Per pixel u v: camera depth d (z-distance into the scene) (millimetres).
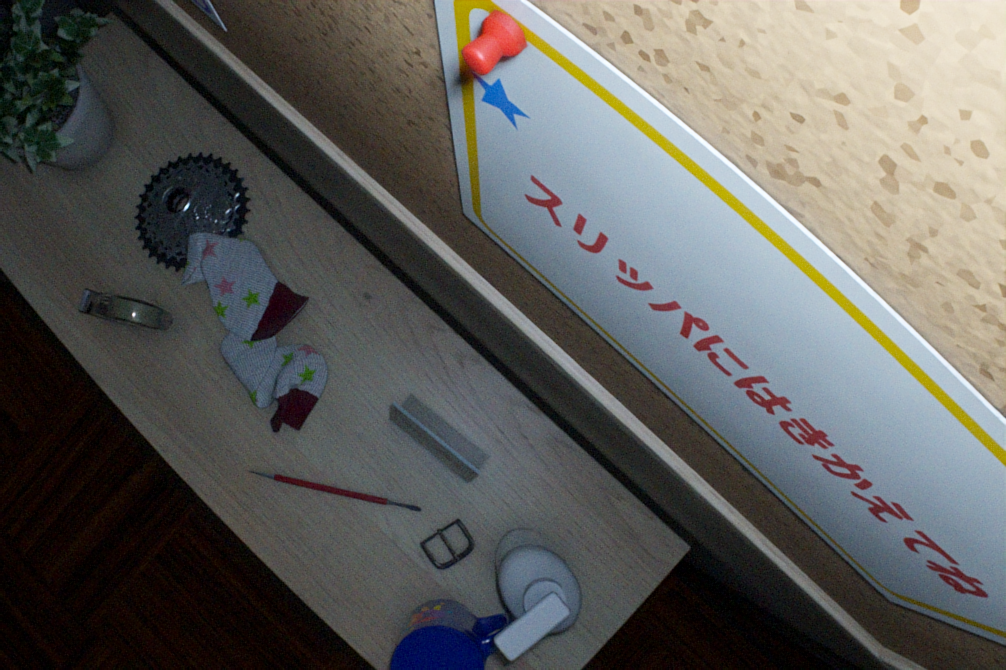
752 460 223
